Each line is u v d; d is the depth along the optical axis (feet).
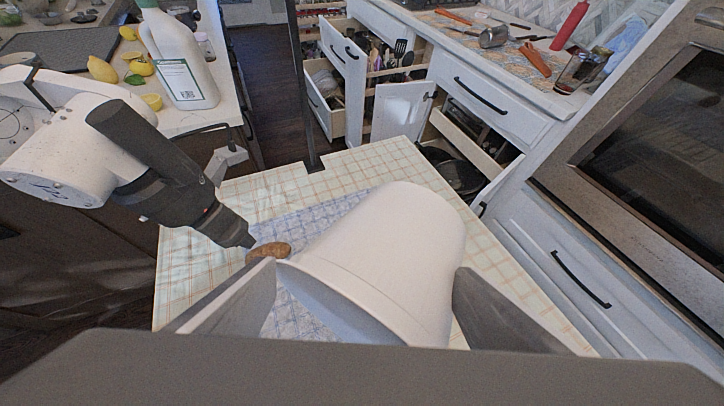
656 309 2.410
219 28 3.617
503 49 3.508
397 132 5.049
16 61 2.180
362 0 5.766
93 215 2.550
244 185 2.336
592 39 3.673
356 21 6.799
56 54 2.838
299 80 1.774
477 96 3.420
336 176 2.458
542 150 2.982
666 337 2.352
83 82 0.761
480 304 0.247
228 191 2.282
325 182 2.401
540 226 3.265
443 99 4.941
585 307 2.995
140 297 3.950
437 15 4.438
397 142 2.841
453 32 3.887
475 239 2.058
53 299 3.237
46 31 3.222
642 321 2.494
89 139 0.696
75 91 0.754
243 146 2.646
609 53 2.646
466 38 3.736
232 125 2.283
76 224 2.522
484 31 3.359
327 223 2.086
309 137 2.193
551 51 3.549
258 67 9.368
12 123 0.762
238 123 2.292
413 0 4.735
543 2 4.106
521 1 4.408
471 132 4.377
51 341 3.563
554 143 2.832
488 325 0.231
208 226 1.113
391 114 4.650
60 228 2.511
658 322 2.375
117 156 0.752
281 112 7.508
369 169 2.540
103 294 3.566
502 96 3.190
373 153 2.702
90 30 3.307
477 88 3.510
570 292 3.117
